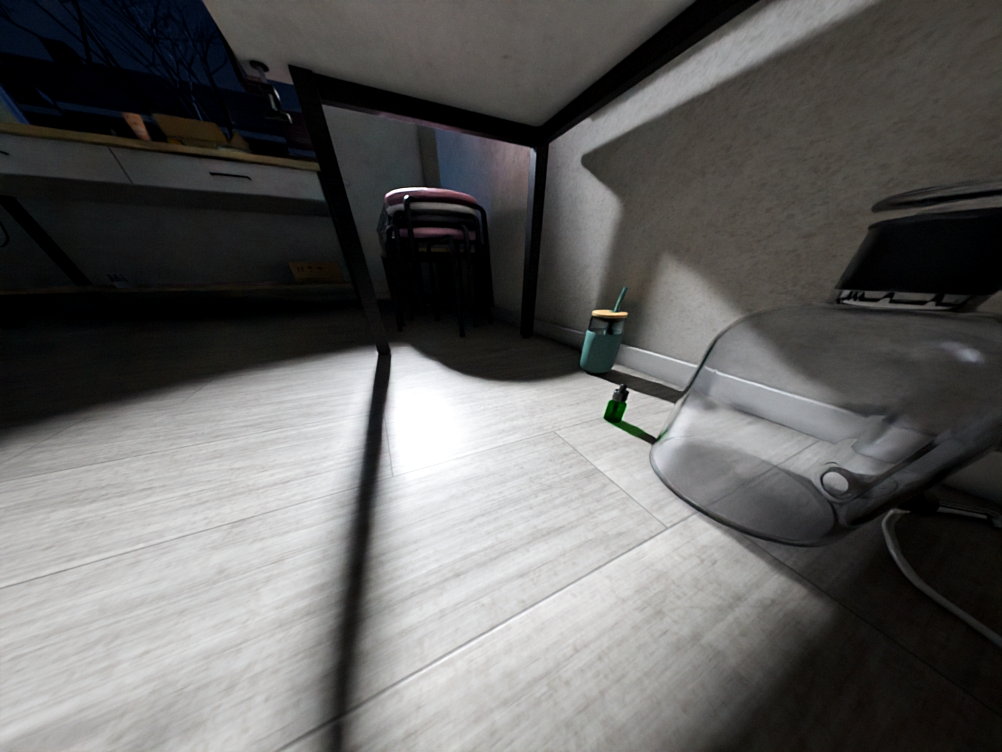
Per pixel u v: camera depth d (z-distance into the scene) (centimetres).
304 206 143.0
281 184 122.2
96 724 14.5
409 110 52.2
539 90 49.8
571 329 84.8
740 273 43.3
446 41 39.1
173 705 15.2
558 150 71.0
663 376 59.2
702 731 14.3
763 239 39.8
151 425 42.5
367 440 38.7
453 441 38.5
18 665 16.7
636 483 30.9
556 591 20.5
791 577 21.5
